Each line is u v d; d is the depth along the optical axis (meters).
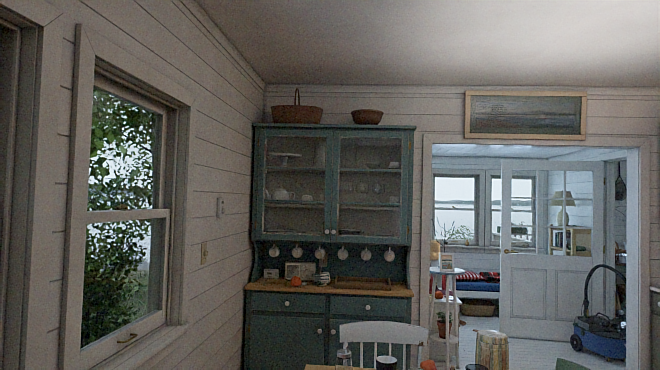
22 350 1.090
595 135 3.373
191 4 2.062
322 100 3.549
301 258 3.494
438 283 6.249
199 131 2.228
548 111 3.371
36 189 1.110
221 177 2.588
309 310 3.064
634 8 2.036
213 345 2.524
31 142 1.110
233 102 2.783
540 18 2.174
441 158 6.319
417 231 3.447
